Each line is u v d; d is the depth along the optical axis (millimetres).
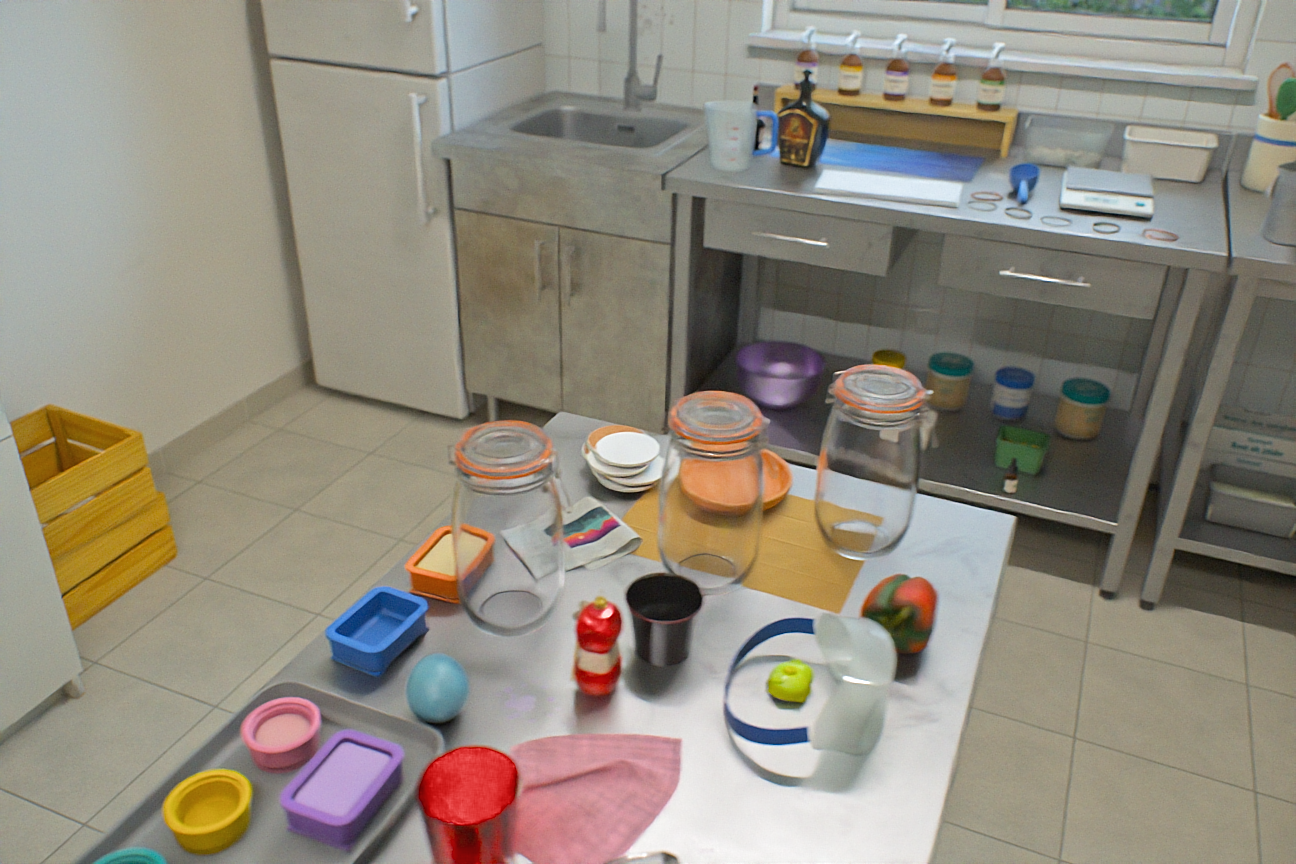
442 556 1237
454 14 2828
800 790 992
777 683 1086
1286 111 2480
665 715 1070
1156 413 2421
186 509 2932
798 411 3023
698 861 923
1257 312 2860
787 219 2543
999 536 1351
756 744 1040
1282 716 2344
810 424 2959
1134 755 2234
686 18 3113
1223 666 2476
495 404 3310
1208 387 2353
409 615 1172
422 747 1021
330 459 3171
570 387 3096
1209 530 2556
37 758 2167
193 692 2332
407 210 3040
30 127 2507
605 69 3278
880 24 2995
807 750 1035
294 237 3393
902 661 1147
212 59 2950
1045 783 2163
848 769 1015
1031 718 2317
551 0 3251
